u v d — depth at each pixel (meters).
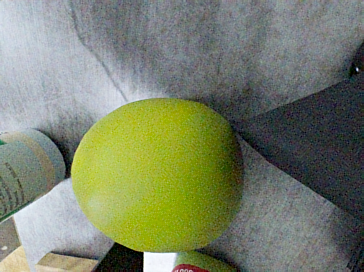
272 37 0.077
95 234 0.156
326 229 0.102
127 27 0.090
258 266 0.124
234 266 0.129
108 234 0.053
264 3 0.074
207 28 0.082
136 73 0.097
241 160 0.056
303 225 0.105
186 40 0.086
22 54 0.111
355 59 0.072
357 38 0.071
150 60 0.093
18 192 0.100
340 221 0.099
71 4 0.093
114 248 0.070
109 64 0.099
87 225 0.154
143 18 0.087
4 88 0.123
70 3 0.093
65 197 0.148
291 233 0.109
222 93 0.090
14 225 1.706
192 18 0.082
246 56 0.082
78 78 0.107
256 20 0.077
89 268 0.158
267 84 0.084
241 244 0.121
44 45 0.105
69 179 0.140
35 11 0.099
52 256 0.176
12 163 0.098
